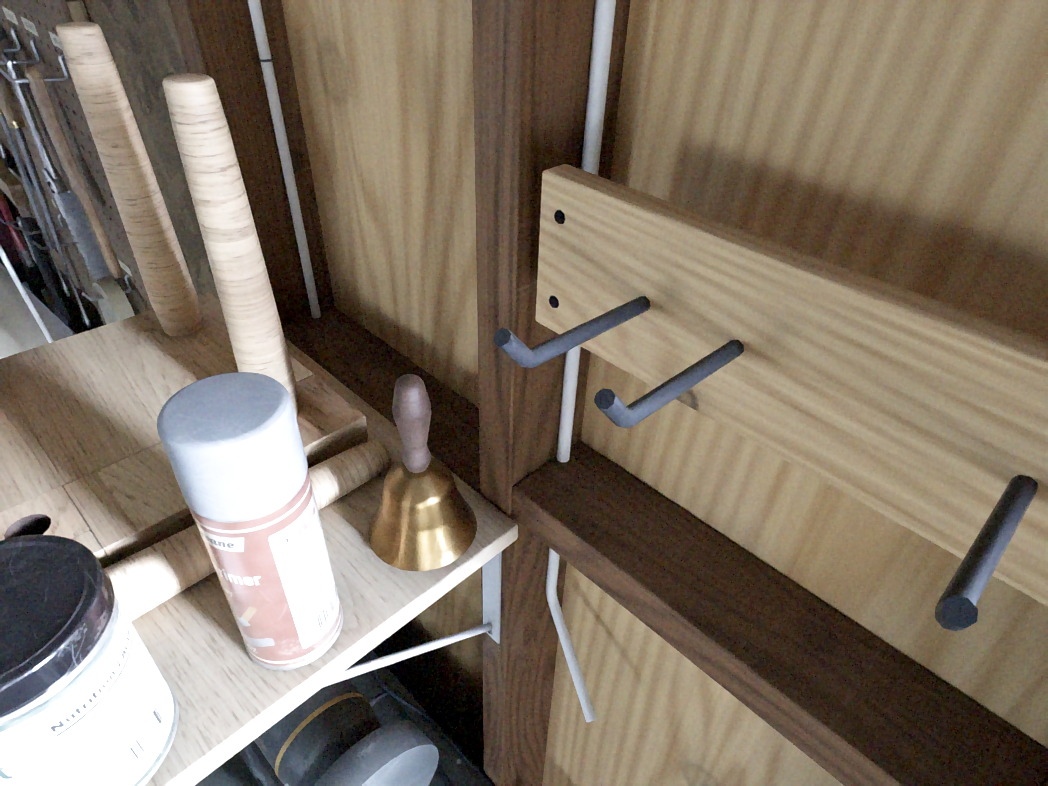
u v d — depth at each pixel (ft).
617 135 1.385
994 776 1.245
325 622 1.446
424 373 2.385
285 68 2.151
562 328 1.238
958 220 1.016
